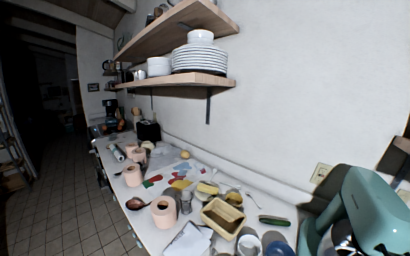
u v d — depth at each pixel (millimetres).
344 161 374
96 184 1669
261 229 440
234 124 714
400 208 113
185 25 488
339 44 296
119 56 934
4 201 825
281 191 581
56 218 976
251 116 633
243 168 718
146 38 624
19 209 851
